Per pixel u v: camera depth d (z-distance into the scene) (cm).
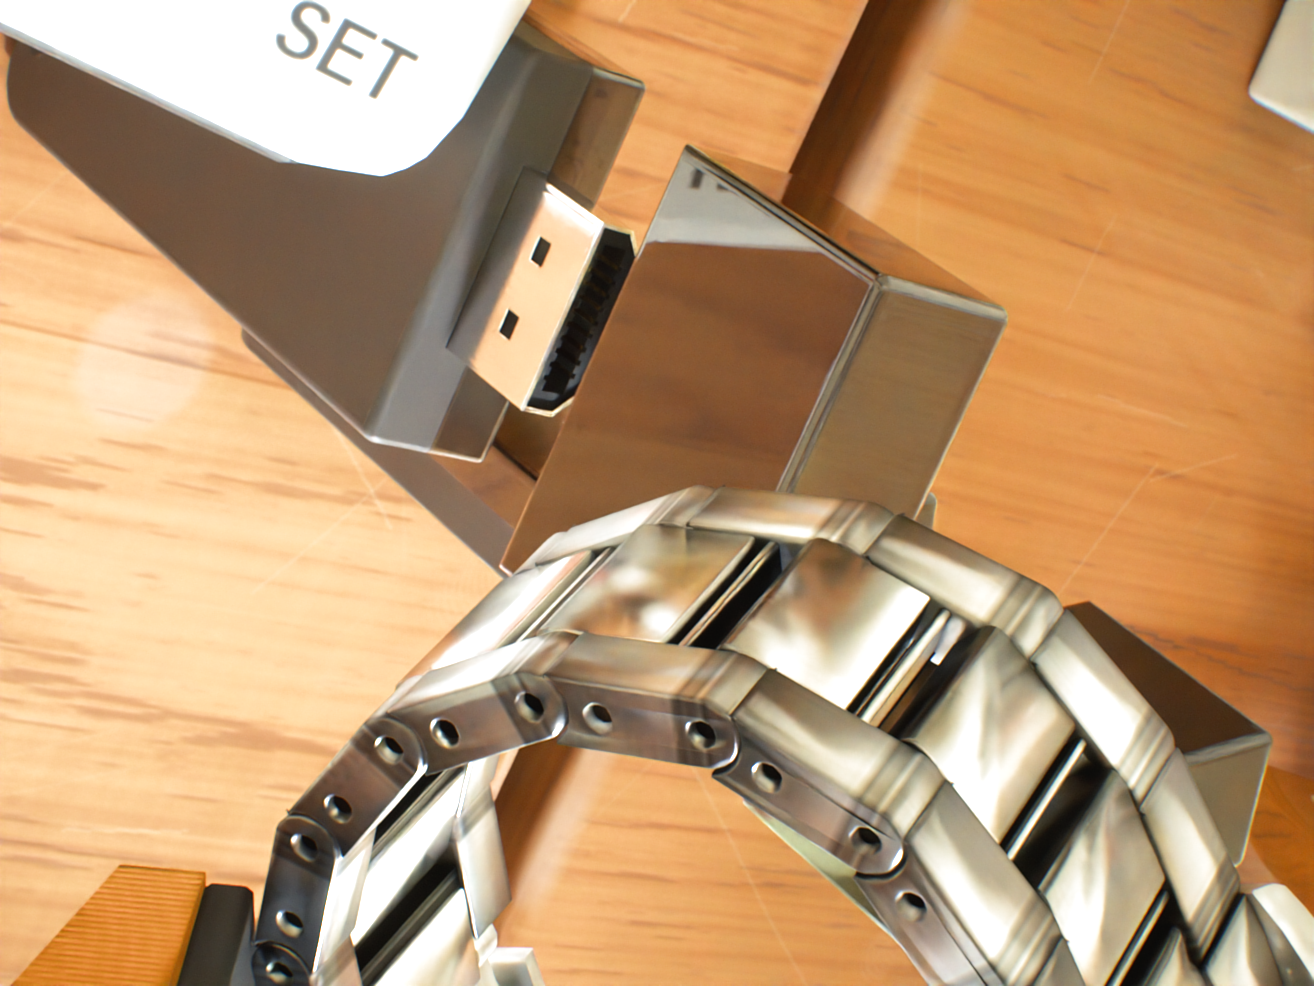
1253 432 38.8
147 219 25.3
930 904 11.3
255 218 24.2
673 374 20.4
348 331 23.1
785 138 32.7
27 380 29.0
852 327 19.2
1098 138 35.1
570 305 21.8
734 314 20.0
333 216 23.4
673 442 20.3
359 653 32.6
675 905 36.9
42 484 29.6
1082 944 11.8
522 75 22.1
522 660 11.9
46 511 29.8
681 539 12.6
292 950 12.9
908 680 12.2
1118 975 12.0
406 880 13.6
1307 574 40.7
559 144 22.5
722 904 37.4
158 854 32.4
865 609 12.2
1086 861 11.9
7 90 27.3
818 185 34.0
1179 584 39.3
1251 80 36.0
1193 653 40.1
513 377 22.1
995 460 36.5
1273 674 41.2
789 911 38.1
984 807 11.7
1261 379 38.5
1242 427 38.7
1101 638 24.3
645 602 12.2
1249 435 38.8
